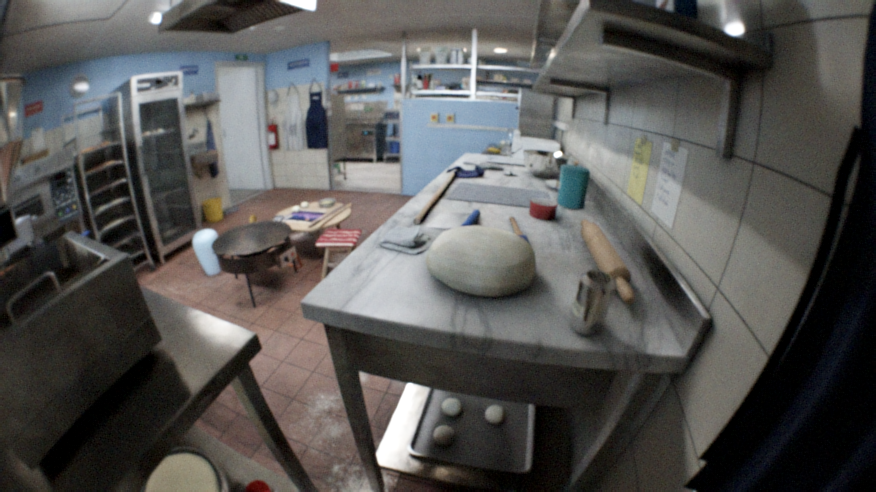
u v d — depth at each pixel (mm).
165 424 297
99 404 276
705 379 359
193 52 2653
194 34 2078
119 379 336
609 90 1013
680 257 512
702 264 429
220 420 1127
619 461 569
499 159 1872
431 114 3762
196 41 2318
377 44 4233
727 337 328
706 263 417
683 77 472
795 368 169
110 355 306
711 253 404
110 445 228
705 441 306
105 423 253
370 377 1493
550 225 929
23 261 284
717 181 390
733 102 310
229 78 4019
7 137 130
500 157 1947
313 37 3367
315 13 2392
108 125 1867
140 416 292
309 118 4171
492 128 3707
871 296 73
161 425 293
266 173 4647
